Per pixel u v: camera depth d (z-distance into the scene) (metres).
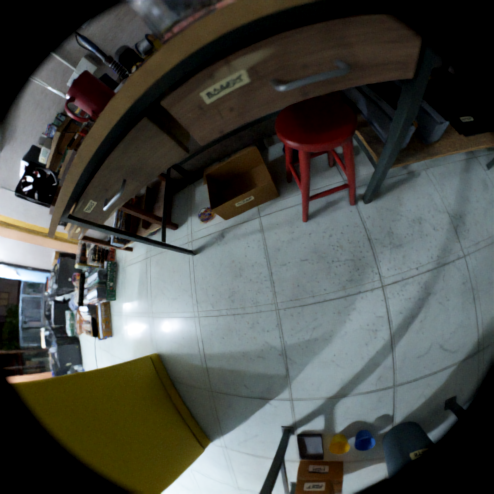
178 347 0.928
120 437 0.373
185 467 0.417
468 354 0.267
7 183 0.499
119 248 1.264
